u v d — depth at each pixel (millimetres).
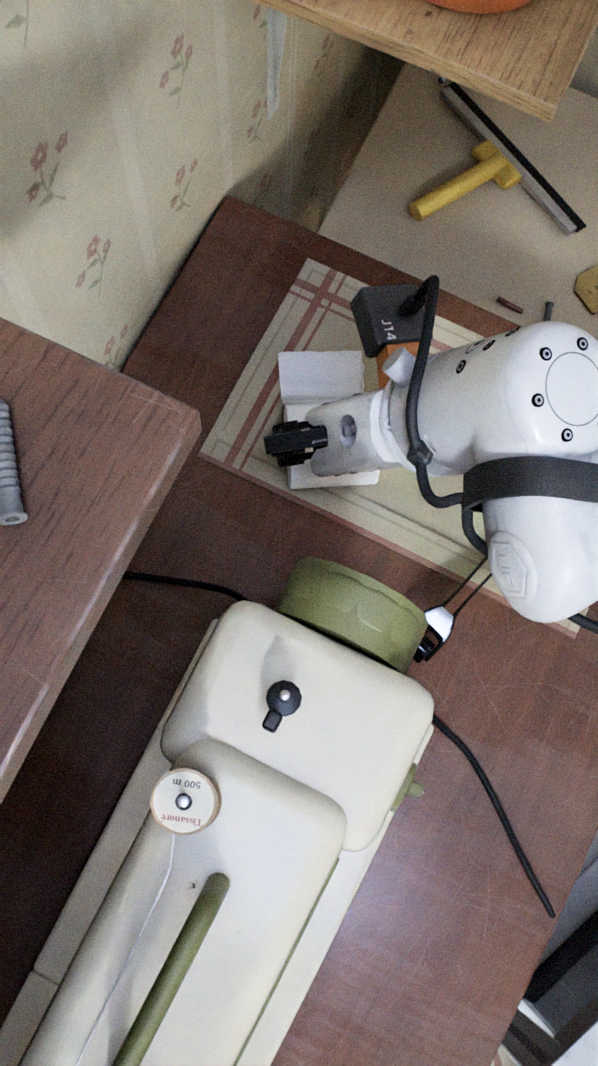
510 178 1024
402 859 747
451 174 1043
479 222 1029
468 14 642
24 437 310
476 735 770
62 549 301
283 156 1018
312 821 480
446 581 800
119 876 481
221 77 746
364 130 1331
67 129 560
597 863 1317
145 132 666
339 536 809
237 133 847
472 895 740
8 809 753
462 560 803
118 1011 457
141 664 782
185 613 793
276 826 479
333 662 509
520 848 736
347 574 522
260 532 809
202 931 436
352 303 655
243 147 881
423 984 723
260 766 492
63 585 298
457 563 802
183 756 494
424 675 782
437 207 1016
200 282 864
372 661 515
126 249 738
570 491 489
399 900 739
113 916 470
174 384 840
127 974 461
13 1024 642
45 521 303
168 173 743
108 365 823
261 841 478
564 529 490
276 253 872
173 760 503
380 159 1047
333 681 506
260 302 860
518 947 730
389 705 503
